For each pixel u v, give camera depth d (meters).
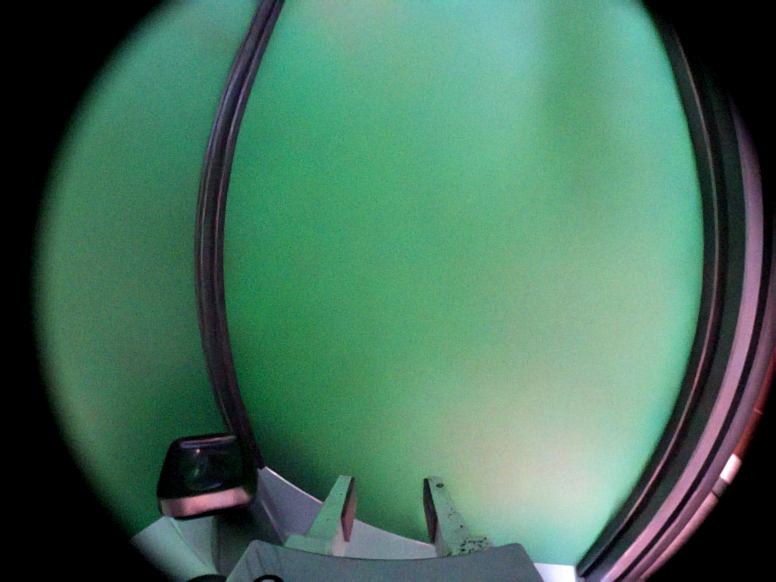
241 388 0.313
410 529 0.217
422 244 0.182
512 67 0.136
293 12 0.230
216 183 0.270
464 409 0.179
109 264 0.148
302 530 0.214
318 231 0.218
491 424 0.171
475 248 0.167
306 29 0.217
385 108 0.182
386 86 0.180
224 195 0.281
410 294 0.189
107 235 0.142
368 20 0.178
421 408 0.194
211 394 0.292
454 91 0.158
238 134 0.277
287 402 0.264
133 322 0.180
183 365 0.251
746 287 0.057
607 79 0.105
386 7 0.167
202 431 0.259
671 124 0.089
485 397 0.172
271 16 0.234
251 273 0.266
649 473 0.104
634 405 0.122
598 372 0.137
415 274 0.186
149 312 0.204
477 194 0.163
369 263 0.200
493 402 0.170
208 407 0.281
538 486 0.155
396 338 0.196
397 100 0.177
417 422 0.196
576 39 0.106
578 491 0.139
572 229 0.139
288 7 0.236
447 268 0.176
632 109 0.102
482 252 0.166
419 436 0.197
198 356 0.279
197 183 0.259
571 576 0.120
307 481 0.282
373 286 0.200
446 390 0.184
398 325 0.195
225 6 0.175
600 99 0.112
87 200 0.114
